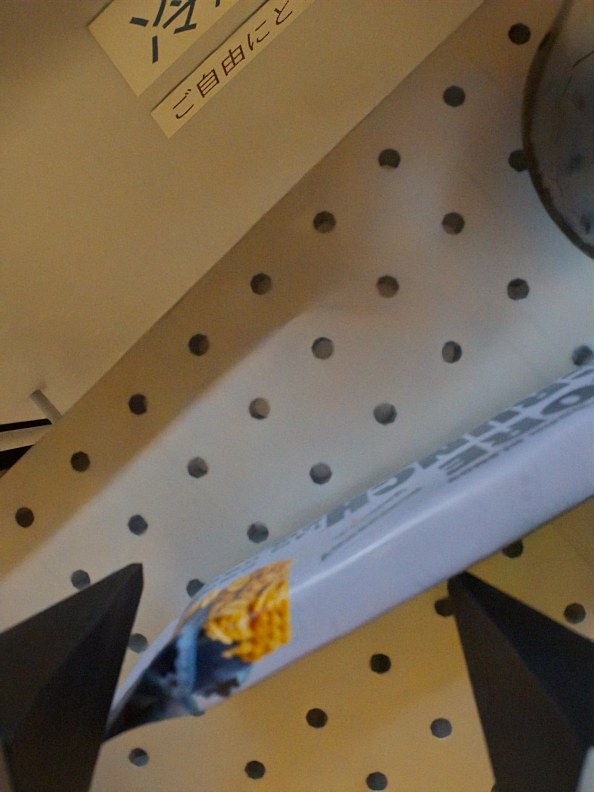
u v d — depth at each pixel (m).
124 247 0.349
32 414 0.470
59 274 0.318
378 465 0.158
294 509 0.160
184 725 0.164
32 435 0.376
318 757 0.161
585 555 0.153
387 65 0.414
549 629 0.096
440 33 0.437
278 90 0.328
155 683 0.110
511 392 0.154
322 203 0.158
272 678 0.161
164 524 0.164
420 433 0.156
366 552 0.105
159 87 0.248
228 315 0.161
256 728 0.162
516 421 0.125
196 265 0.469
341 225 0.157
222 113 0.305
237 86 0.293
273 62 0.299
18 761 0.069
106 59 0.212
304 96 0.359
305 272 0.159
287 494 0.160
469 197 0.154
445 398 0.155
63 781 0.083
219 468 0.162
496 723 0.095
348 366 0.158
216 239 0.453
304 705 0.161
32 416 0.474
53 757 0.080
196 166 0.332
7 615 0.169
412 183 0.155
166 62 0.237
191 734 0.164
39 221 0.264
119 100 0.236
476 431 0.136
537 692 0.079
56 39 0.188
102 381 0.165
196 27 0.232
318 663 0.160
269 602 0.107
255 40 0.270
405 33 0.390
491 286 0.154
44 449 0.167
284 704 0.161
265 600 0.108
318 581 0.106
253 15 0.253
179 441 0.163
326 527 0.134
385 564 0.104
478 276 0.154
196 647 0.108
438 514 0.104
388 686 0.158
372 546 0.105
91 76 0.214
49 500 0.167
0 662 0.083
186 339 0.162
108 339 0.459
